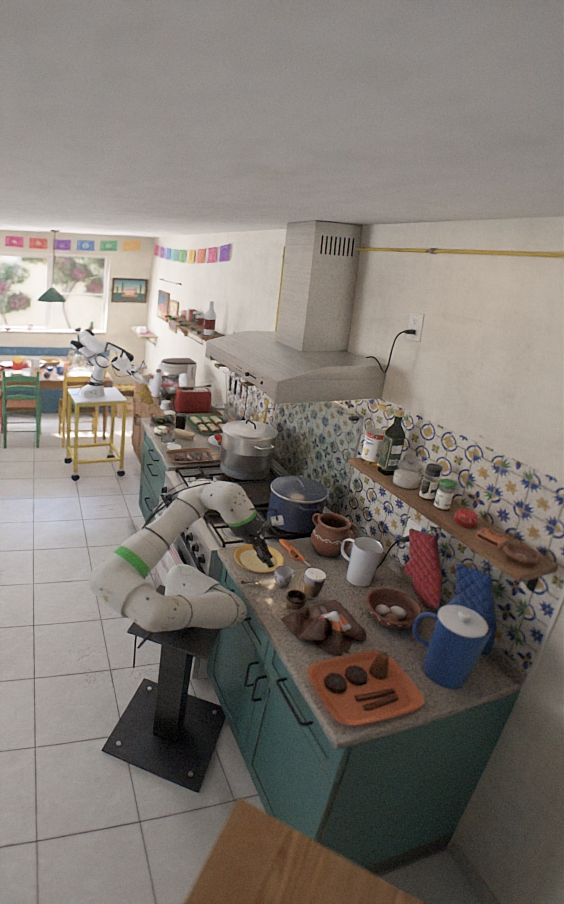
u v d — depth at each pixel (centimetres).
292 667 121.9
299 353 200.6
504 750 114.3
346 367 179.9
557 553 110.2
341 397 181.7
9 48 38.8
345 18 30.4
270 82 44.5
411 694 110.9
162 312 532.7
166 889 114.6
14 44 38.0
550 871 95.0
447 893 112.2
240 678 160.7
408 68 37.7
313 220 199.7
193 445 289.6
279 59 38.7
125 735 166.8
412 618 137.8
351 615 139.3
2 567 272.8
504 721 114.8
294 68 40.4
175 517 144.1
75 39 36.8
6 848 122.9
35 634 220.7
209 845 127.6
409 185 95.0
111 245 576.7
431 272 163.3
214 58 39.6
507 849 106.9
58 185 133.1
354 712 106.2
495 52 32.5
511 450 128.0
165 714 164.3
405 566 154.3
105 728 170.5
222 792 145.8
